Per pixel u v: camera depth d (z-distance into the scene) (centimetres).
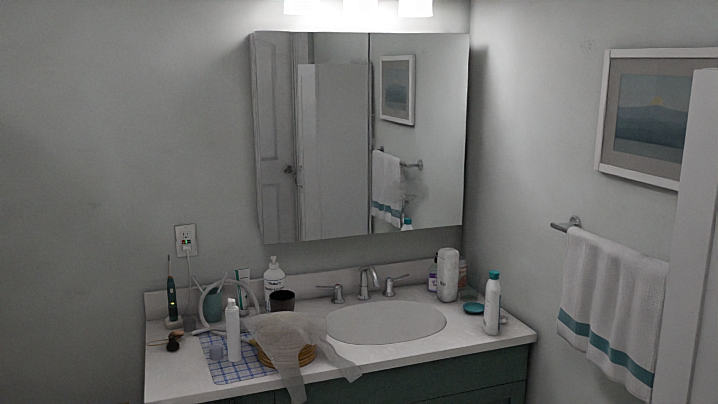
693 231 95.3
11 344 192.5
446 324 199.9
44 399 199.9
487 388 194.7
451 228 237.6
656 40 139.7
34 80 177.8
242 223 208.8
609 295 149.6
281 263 217.0
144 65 186.9
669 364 102.2
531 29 185.1
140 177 194.0
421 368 184.1
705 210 92.9
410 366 182.6
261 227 203.3
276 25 197.4
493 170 212.9
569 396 181.9
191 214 202.2
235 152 202.4
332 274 222.5
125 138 189.8
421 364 183.8
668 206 140.3
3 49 173.4
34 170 183.3
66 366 199.8
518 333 193.0
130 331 204.3
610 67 152.1
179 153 196.4
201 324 200.5
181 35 188.4
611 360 149.1
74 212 189.8
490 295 189.0
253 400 167.6
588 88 162.9
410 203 213.9
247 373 168.5
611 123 153.4
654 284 135.0
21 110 178.4
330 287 216.6
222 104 197.4
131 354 206.2
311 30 201.6
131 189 193.9
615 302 148.9
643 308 138.3
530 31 185.6
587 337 160.9
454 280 215.5
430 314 215.1
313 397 173.7
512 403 199.7
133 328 204.4
